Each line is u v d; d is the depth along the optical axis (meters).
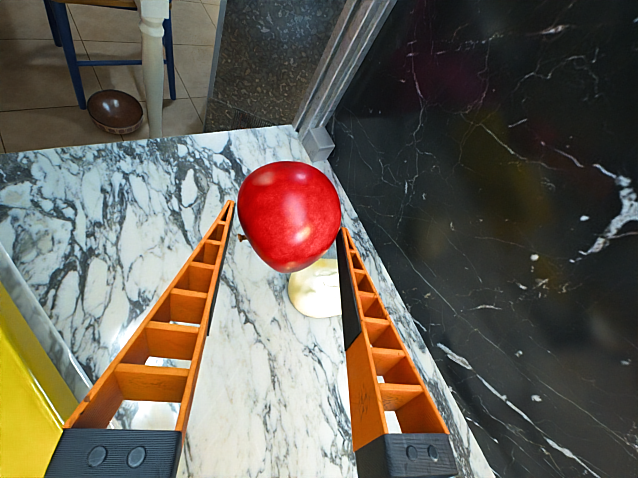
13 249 0.270
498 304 0.340
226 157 0.425
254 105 1.276
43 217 0.291
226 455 0.277
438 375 0.433
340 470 0.317
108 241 0.309
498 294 0.337
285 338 0.352
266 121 1.345
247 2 0.949
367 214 0.477
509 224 0.310
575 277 0.274
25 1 1.310
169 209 0.354
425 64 0.339
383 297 0.448
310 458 0.309
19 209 0.285
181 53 1.615
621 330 0.257
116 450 0.077
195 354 0.102
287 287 0.382
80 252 0.293
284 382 0.330
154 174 0.364
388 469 0.099
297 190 0.159
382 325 0.145
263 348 0.336
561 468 0.328
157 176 0.365
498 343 0.352
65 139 1.139
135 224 0.329
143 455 0.078
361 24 0.350
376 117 0.414
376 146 0.427
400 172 0.405
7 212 0.279
